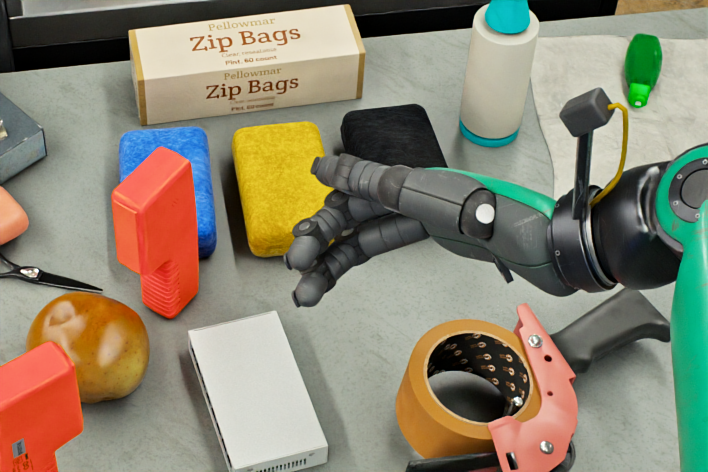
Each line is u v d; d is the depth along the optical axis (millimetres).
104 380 1046
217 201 1226
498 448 989
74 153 1265
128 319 1065
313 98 1296
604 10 1446
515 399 1015
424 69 1330
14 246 1196
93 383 1045
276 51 1266
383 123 1235
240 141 1224
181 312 1150
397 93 1310
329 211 998
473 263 1179
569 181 1236
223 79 1260
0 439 930
